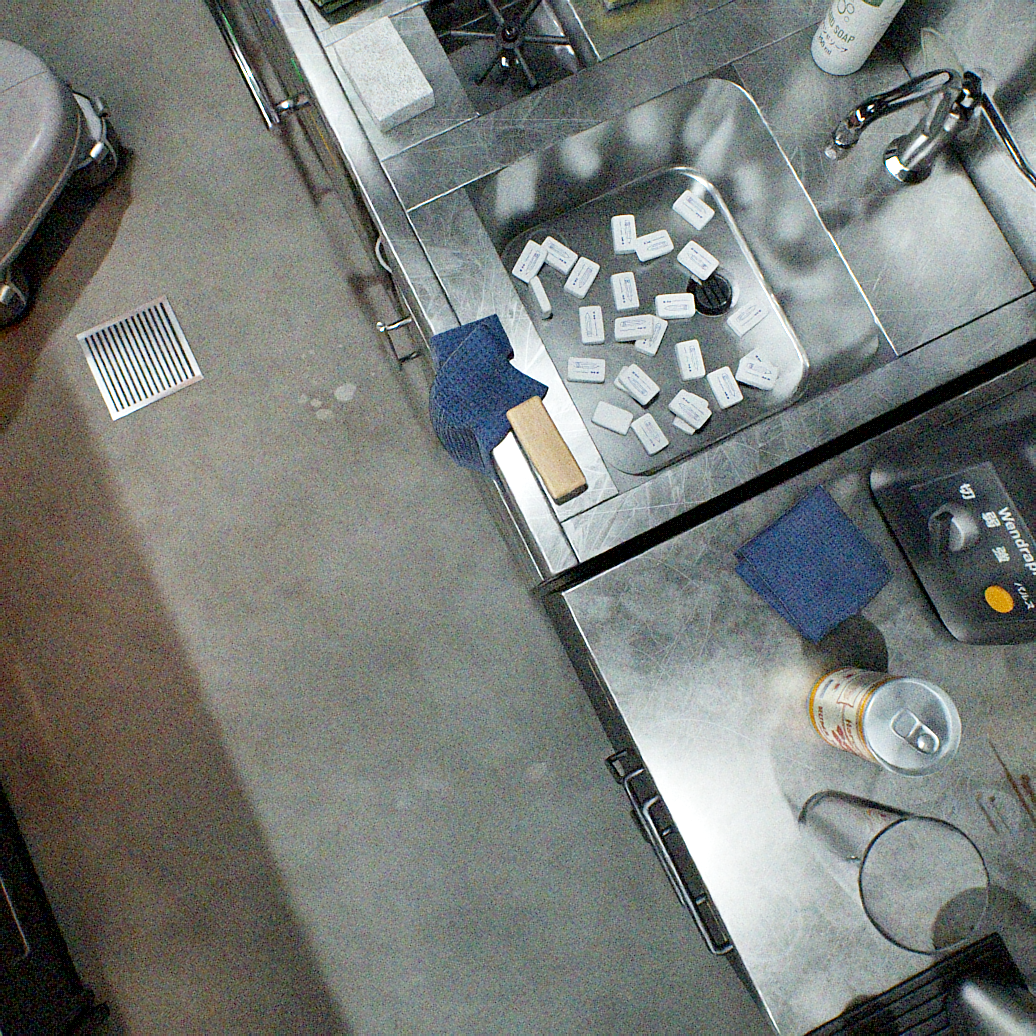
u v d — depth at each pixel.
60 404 1.585
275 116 0.928
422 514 1.559
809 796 0.674
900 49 0.747
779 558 0.687
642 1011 1.452
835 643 0.689
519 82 0.799
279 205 1.633
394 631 1.532
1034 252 0.709
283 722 1.513
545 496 0.706
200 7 1.685
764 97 0.748
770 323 0.852
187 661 1.526
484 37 0.761
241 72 0.937
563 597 0.695
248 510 1.560
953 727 0.579
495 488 0.926
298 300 1.610
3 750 1.508
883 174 0.739
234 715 1.515
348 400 1.586
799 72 0.751
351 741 1.509
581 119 0.746
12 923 1.322
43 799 1.497
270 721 1.513
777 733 0.680
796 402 0.836
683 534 0.700
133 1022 1.451
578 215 0.867
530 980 1.459
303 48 0.755
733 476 0.706
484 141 0.743
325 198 1.635
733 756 0.678
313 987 1.458
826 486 0.705
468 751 1.506
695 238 0.863
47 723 1.513
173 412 1.583
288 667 1.525
